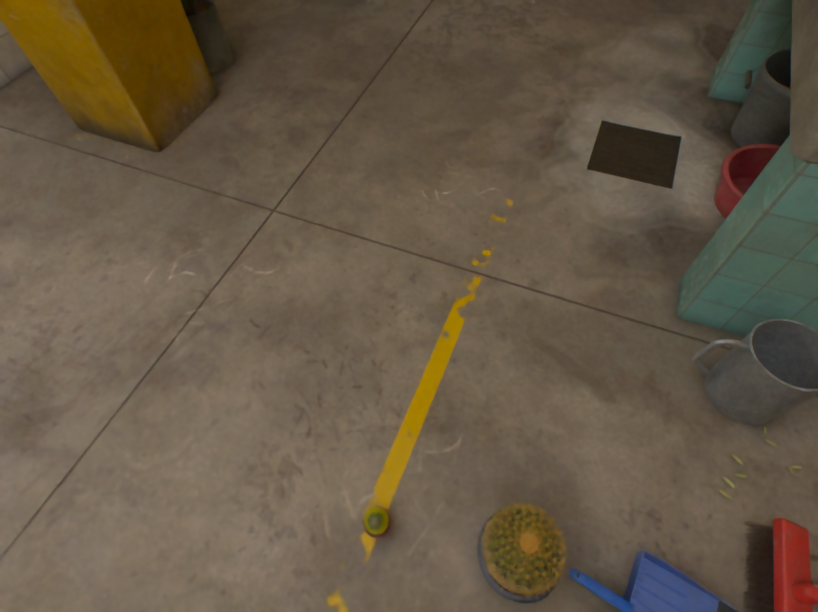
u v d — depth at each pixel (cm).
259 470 123.4
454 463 123.3
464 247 162.2
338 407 132.1
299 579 110.1
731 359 122.0
